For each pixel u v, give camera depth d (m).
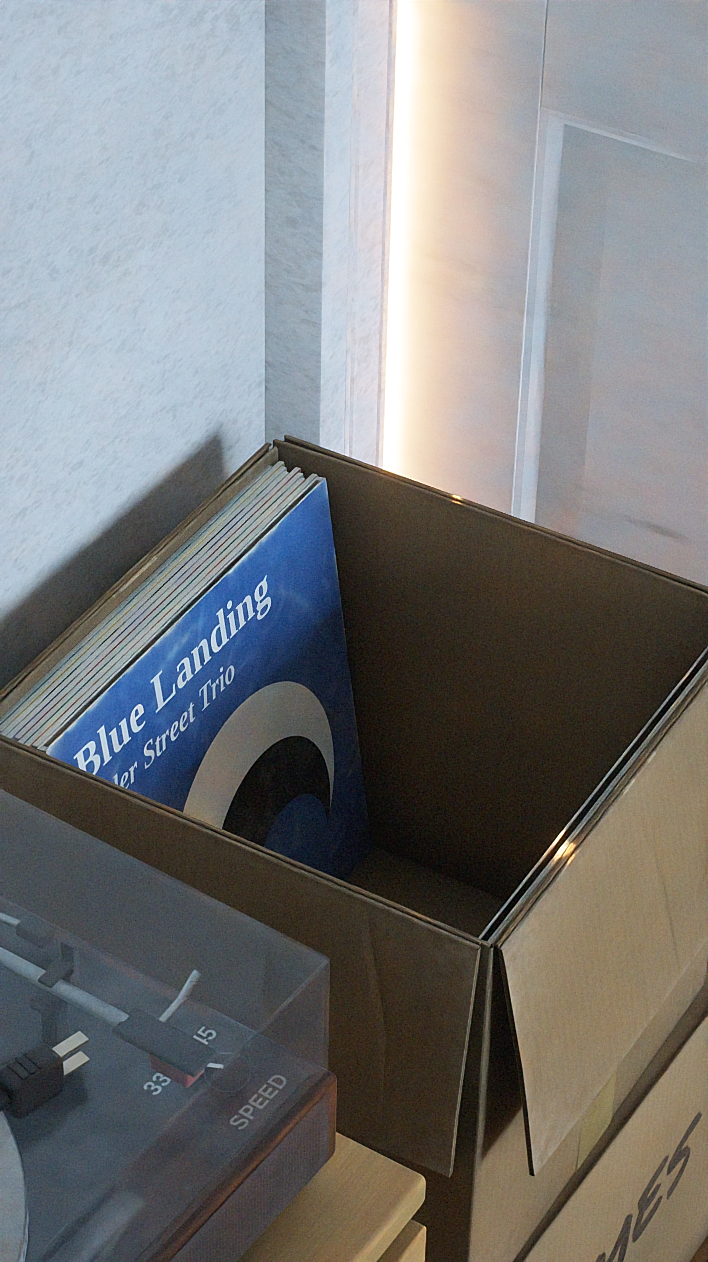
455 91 1.931
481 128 1.937
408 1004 1.589
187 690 1.800
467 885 2.047
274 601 1.868
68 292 1.716
